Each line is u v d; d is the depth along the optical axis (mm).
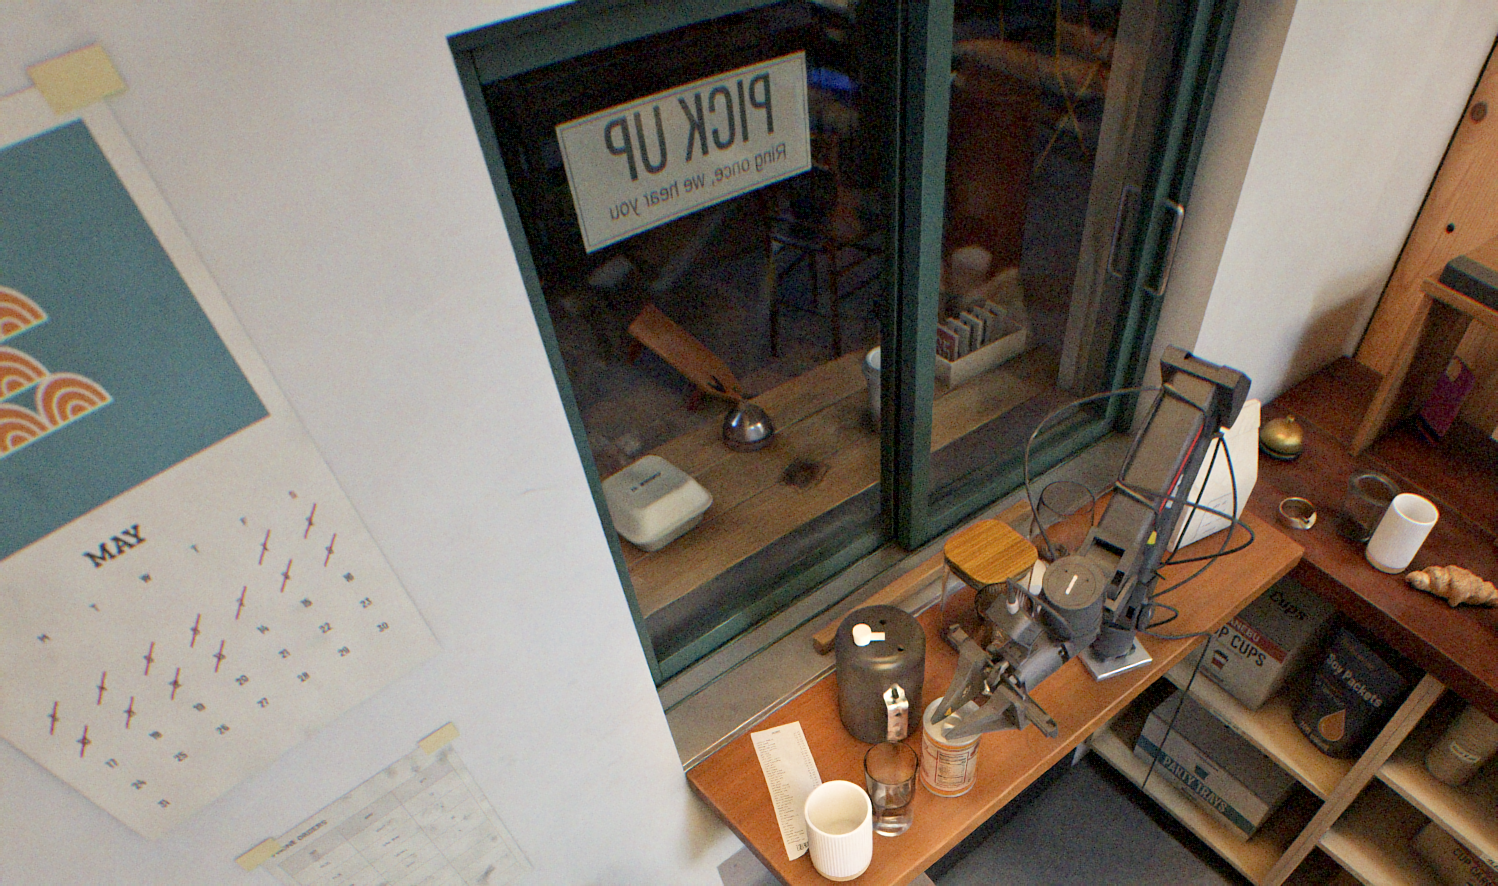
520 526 686
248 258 434
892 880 1023
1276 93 947
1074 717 1143
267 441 505
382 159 446
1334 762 1701
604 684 883
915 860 1036
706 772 1090
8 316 375
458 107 453
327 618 615
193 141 382
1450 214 1402
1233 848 2034
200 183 396
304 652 619
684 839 1195
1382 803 1802
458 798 839
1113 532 891
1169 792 2105
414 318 519
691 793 1132
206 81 370
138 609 512
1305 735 1725
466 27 428
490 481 639
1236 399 871
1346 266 1397
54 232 367
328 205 443
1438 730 1572
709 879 1321
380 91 423
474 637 728
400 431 564
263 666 601
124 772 572
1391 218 1387
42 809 547
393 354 526
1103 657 1165
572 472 686
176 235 403
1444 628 1287
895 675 993
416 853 845
